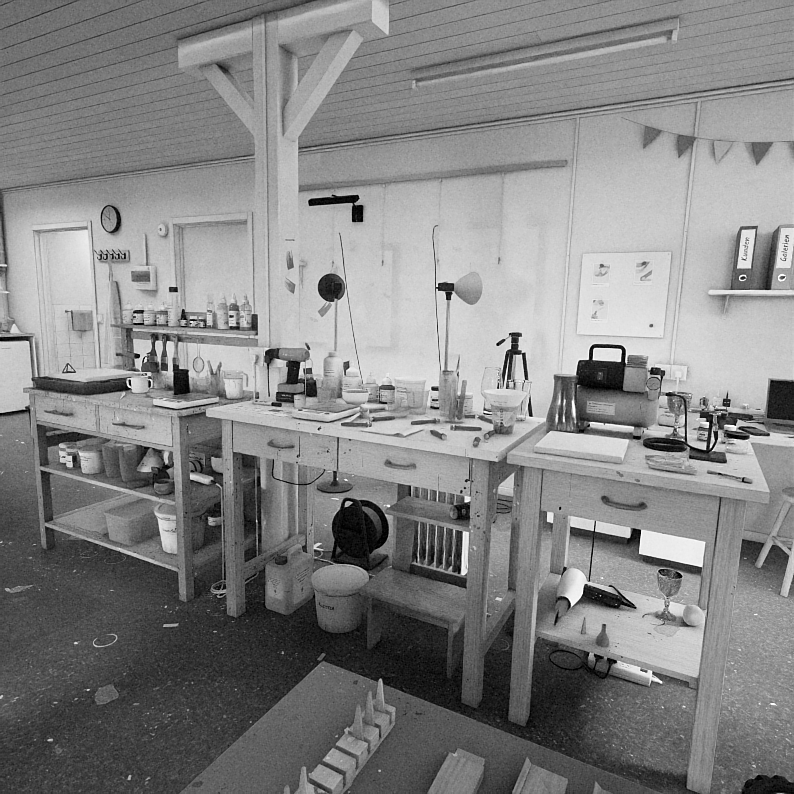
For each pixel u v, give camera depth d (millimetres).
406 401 2268
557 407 1835
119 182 5371
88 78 3079
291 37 2300
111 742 1642
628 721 1777
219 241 4969
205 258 5076
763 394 3109
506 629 2247
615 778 591
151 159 4791
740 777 1574
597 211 3389
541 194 3531
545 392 3684
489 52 2644
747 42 2494
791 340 3016
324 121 3687
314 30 2245
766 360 3081
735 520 1387
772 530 2812
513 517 2169
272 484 2673
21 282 6364
